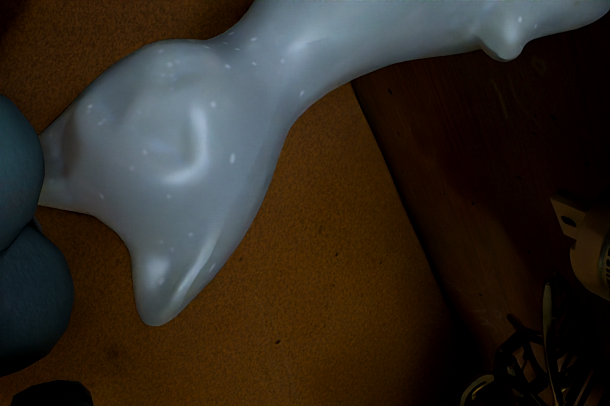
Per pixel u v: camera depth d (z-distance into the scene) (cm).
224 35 15.0
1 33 24.0
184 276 14.1
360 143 33.7
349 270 36.1
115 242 29.1
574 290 30.1
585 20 17.2
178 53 13.8
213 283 32.3
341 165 33.6
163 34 27.1
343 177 33.9
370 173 34.7
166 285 14.1
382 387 40.4
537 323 34.6
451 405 44.2
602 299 29.0
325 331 36.7
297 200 33.1
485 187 30.2
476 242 33.9
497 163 28.3
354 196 34.7
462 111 27.8
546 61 22.5
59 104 26.0
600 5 17.1
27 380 29.2
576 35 20.8
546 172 26.3
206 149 13.5
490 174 29.2
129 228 14.0
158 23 26.9
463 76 26.3
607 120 22.2
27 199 7.9
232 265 32.5
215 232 14.1
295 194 32.9
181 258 14.1
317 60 15.0
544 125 24.7
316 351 36.9
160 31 27.0
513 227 30.6
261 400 36.2
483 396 45.5
